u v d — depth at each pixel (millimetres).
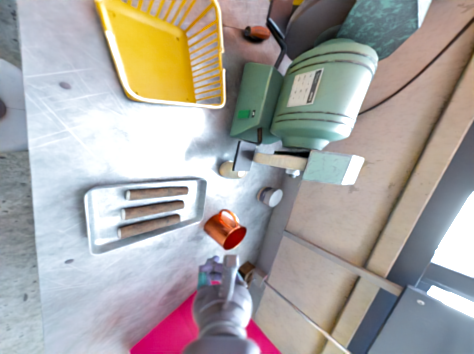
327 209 590
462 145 369
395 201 459
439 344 351
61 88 174
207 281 166
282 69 433
